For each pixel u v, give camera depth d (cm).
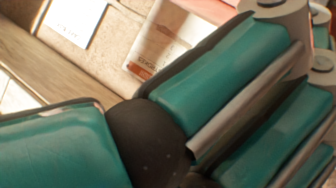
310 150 5.0
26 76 65.9
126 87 83.3
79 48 89.9
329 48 6.4
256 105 5.2
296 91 5.3
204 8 38.4
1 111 62.4
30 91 61.0
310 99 5.3
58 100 63.1
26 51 80.3
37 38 96.8
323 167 6.4
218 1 38.0
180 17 76.8
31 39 92.1
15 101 60.7
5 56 70.2
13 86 61.0
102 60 86.6
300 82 5.4
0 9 104.7
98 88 81.3
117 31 84.9
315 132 5.2
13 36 86.4
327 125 5.3
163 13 78.6
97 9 86.8
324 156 6.3
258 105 5.2
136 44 81.4
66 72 80.6
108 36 86.0
